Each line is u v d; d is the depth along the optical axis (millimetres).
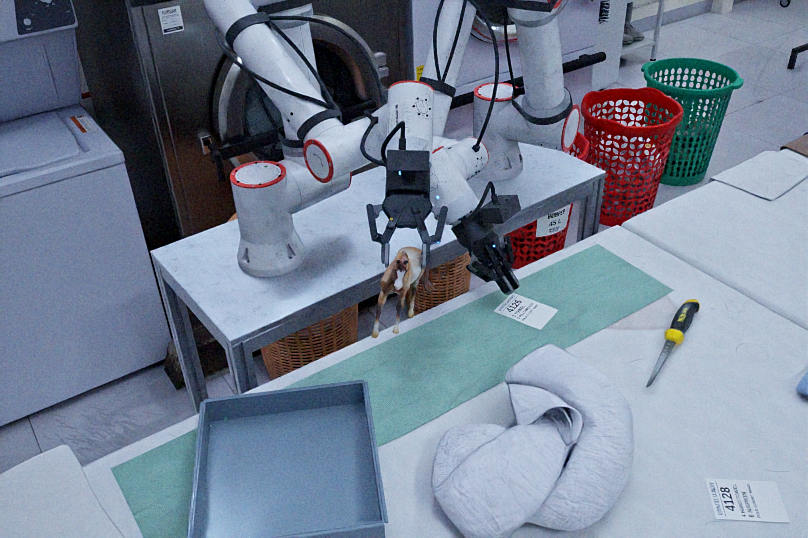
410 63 2892
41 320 2386
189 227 2530
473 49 3003
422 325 1529
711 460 1232
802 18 5589
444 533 1136
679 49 5154
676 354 1438
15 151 2285
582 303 1569
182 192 2459
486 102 1900
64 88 2459
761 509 1150
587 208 2065
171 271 1706
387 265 1265
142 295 2547
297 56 1554
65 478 1194
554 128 1843
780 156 2047
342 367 1436
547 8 1545
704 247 1724
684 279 1629
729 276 1632
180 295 1704
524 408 1184
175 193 2446
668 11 5519
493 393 1371
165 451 1282
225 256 1747
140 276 2510
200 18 2234
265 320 1553
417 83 1309
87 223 2326
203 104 2360
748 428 1283
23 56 2242
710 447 1254
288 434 1299
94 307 2468
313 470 1234
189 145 2396
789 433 1272
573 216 3467
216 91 2316
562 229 3055
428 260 1268
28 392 2474
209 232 1834
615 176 3220
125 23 2208
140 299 2549
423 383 1394
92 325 2493
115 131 2864
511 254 1567
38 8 2107
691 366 1410
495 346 1470
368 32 2573
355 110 2555
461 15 1587
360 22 2538
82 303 2438
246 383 1590
